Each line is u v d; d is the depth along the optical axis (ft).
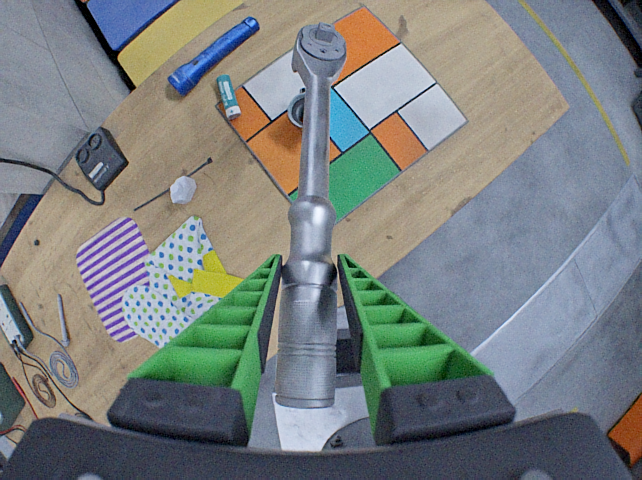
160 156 1.376
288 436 1.836
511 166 3.906
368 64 1.320
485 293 4.032
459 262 4.010
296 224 0.514
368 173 1.356
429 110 1.331
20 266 1.432
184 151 1.373
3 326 1.371
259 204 1.384
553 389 4.126
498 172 1.355
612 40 3.647
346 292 0.395
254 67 1.341
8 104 0.777
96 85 1.815
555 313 4.027
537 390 4.129
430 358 0.250
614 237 3.923
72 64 1.577
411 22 1.310
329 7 1.312
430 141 1.341
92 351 1.454
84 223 1.405
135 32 2.245
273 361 4.141
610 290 3.986
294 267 0.475
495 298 4.035
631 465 3.319
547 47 3.741
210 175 1.379
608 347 4.066
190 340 0.277
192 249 1.339
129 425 0.166
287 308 0.458
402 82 1.324
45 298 1.441
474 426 0.172
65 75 1.398
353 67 1.323
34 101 0.971
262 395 4.181
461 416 0.171
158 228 1.399
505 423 0.174
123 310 1.414
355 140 1.347
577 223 3.936
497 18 1.292
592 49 3.696
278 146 1.354
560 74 3.771
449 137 1.349
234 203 1.386
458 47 1.314
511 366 4.092
